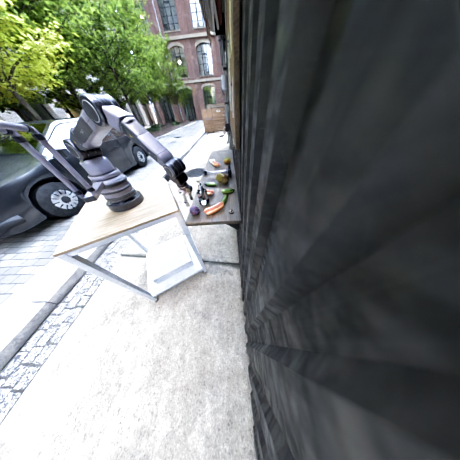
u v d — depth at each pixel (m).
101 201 0.857
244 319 1.046
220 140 7.034
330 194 0.060
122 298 1.237
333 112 0.056
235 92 0.400
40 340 1.038
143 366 0.891
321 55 0.082
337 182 0.056
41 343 1.023
